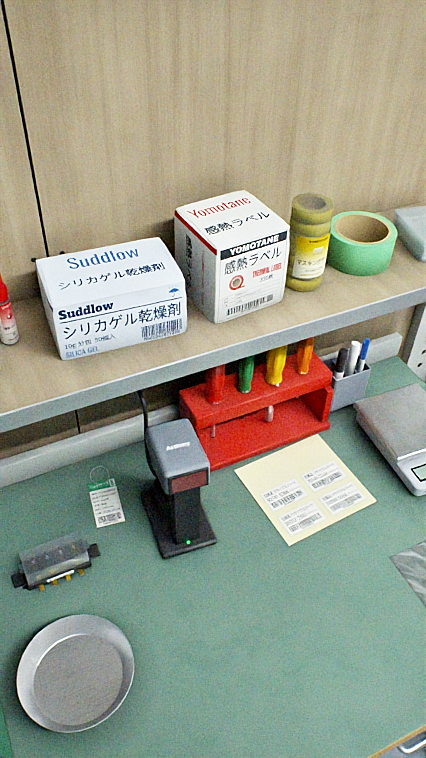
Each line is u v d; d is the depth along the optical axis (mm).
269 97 881
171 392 1178
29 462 1087
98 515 1063
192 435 941
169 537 1024
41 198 831
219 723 844
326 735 837
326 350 1299
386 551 1030
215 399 1073
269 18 810
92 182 848
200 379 1189
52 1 694
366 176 1048
